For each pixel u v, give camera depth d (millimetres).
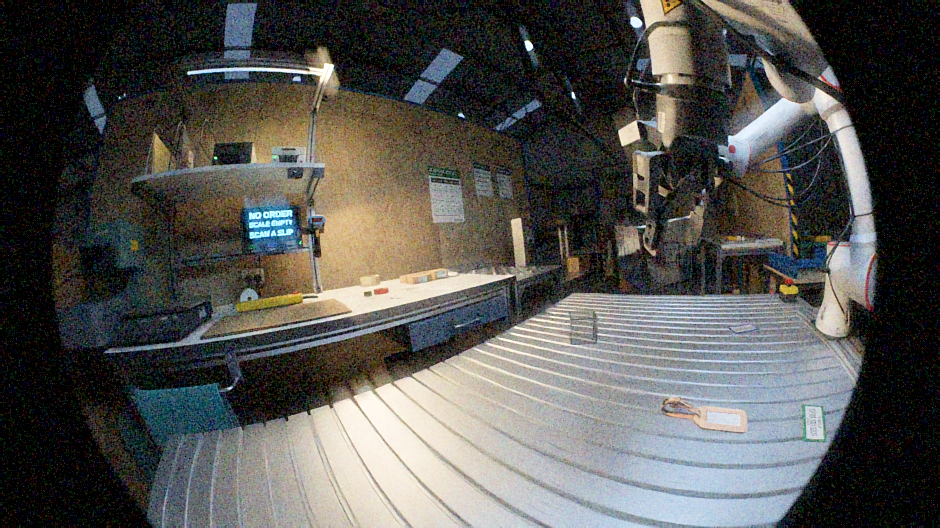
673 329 519
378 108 1378
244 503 107
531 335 716
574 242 6973
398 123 1482
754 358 234
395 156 1471
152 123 395
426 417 373
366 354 1294
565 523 135
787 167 498
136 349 167
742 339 317
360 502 179
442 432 330
